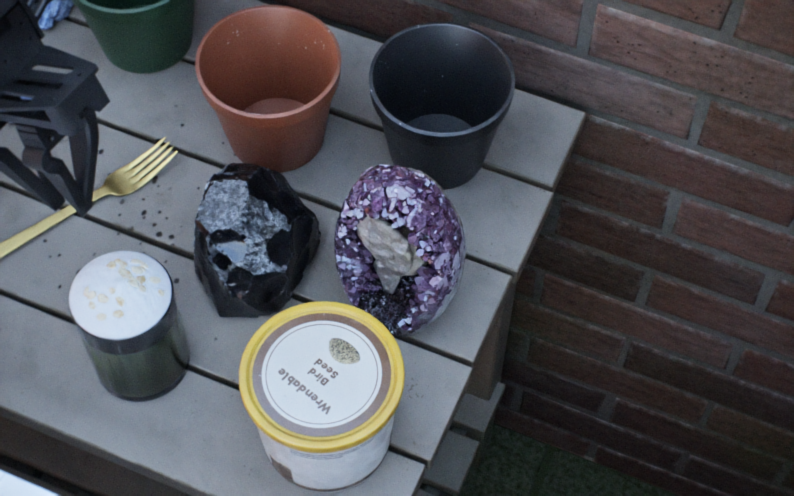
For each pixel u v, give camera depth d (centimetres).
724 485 177.8
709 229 134.3
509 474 186.3
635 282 147.3
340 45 128.0
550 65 123.9
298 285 114.9
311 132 116.3
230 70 119.4
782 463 167.1
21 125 88.5
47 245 116.5
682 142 125.5
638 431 175.1
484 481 185.7
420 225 102.5
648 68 118.7
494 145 122.5
